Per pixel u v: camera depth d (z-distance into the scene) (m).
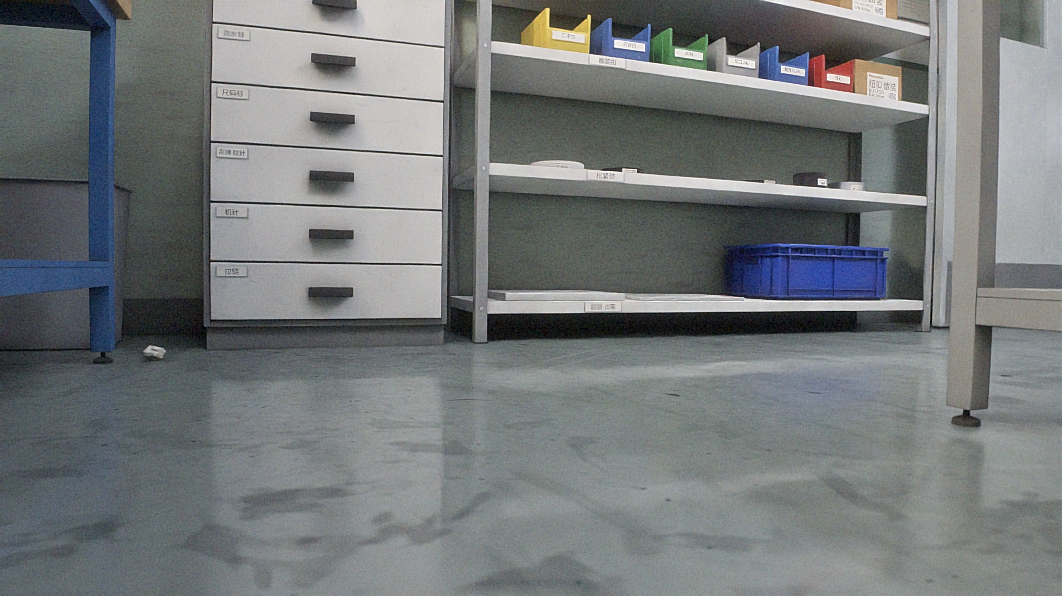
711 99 2.322
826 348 1.880
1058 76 2.820
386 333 1.784
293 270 1.665
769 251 2.327
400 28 1.723
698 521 0.559
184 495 0.595
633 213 2.482
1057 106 2.825
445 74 1.782
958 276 0.920
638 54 2.034
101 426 0.838
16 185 1.494
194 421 0.882
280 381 1.208
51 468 0.657
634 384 1.242
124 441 0.770
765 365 1.518
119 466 0.674
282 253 1.654
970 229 0.901
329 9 1.661
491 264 2.308
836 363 1.564
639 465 0.722
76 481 0.621
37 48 1.821
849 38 2.478
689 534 0.531
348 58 1.651
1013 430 0.887
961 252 0.915
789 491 0.638
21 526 0.507
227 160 1.600
